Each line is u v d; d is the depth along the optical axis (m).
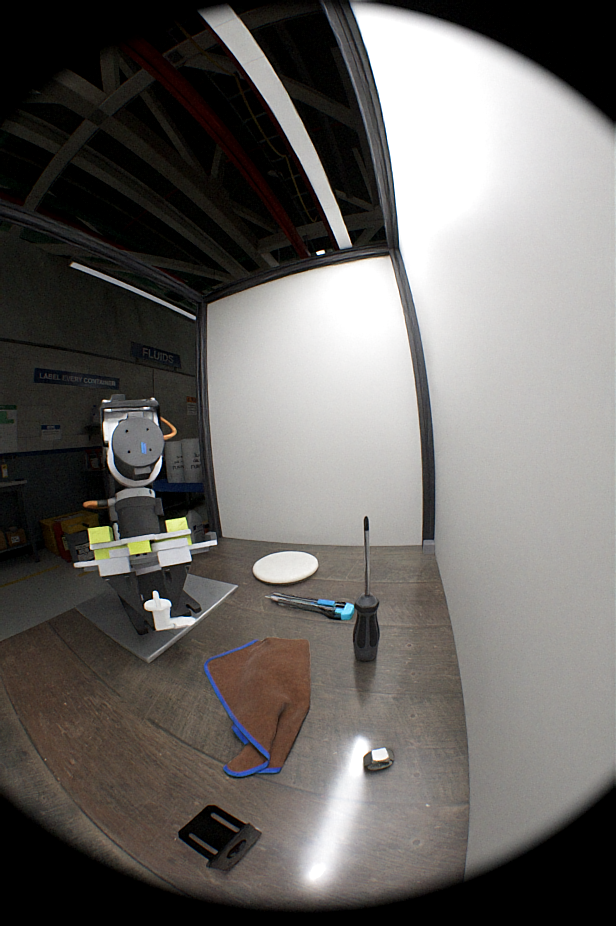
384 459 0.652
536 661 0.081
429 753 0.123
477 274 0.156
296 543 0.754
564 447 0.089
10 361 1.777
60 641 0.250
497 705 0.104
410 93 0.073
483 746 0.091
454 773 0.091
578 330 0.063
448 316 0.282
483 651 0.167
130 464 0.240
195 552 0.324
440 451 0.492
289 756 0.145
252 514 0.796
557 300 0.071
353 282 0.635
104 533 0.263
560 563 0.086
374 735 0.162
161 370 4.450
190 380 5.252
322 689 0.239
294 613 0.413
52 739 0.082
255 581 0.538
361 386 0.657
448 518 0.419
